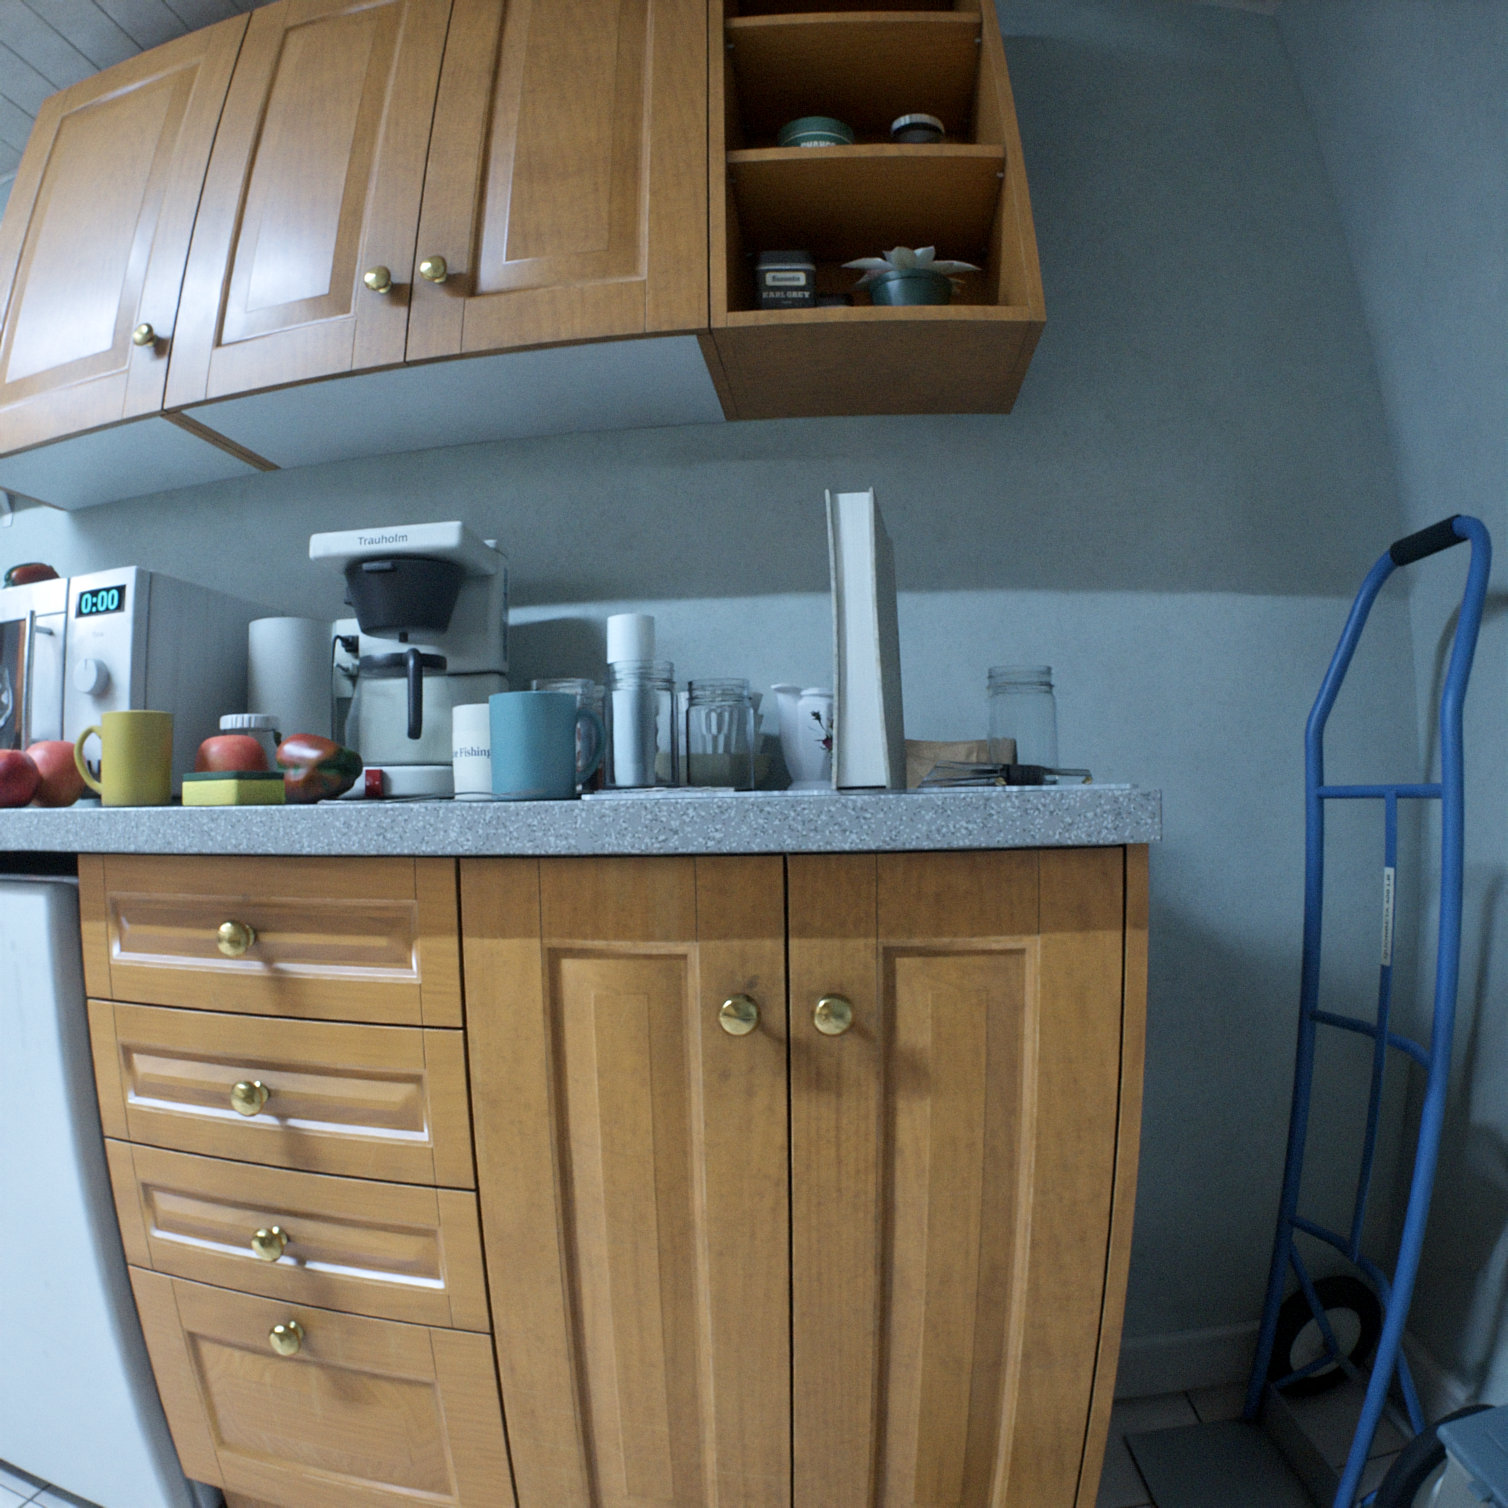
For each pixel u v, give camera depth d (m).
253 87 1.168
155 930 0.877
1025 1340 0.795
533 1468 0.836
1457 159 0.945
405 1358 0.849
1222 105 1.348
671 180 1.103
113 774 0.928
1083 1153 0.794
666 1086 0.832
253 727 1.105
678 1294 0.830
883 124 1.346
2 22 1.090
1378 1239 1.307
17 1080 0.881
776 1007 0.820
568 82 1.120
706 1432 0.827
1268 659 1.342
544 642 1.439
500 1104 0.841
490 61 1.131
